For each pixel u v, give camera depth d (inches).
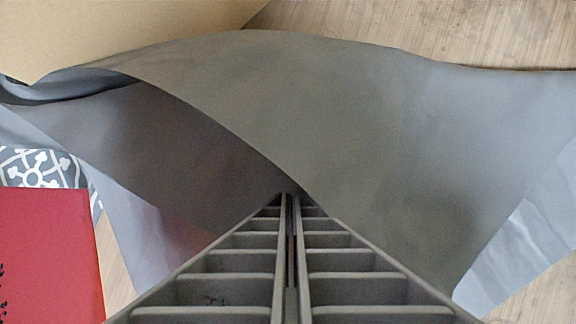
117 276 9.05
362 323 2.62
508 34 9.19
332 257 3.69
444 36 9.25
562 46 9.11
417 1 9.35
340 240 4.24
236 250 3.74
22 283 6.31
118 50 6.50
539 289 8.65
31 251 6.68
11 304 5.98
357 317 2.61
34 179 9.30
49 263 7.14
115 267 9.07
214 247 3.85
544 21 9.18
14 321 5.97
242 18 9.02
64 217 7.93
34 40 5.03
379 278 3.14
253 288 3.17
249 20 9.47
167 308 2.66
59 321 7.13
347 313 2.60
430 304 2.87
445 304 2.70
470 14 9.27
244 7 8.67
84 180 9.25
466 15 9.27
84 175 9.26
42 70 5.55
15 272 6.19
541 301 8.63
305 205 5.95
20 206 6.60
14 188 6.53
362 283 3.15
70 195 8.32
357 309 2.63
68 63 5.84
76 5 5.10
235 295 3.19
